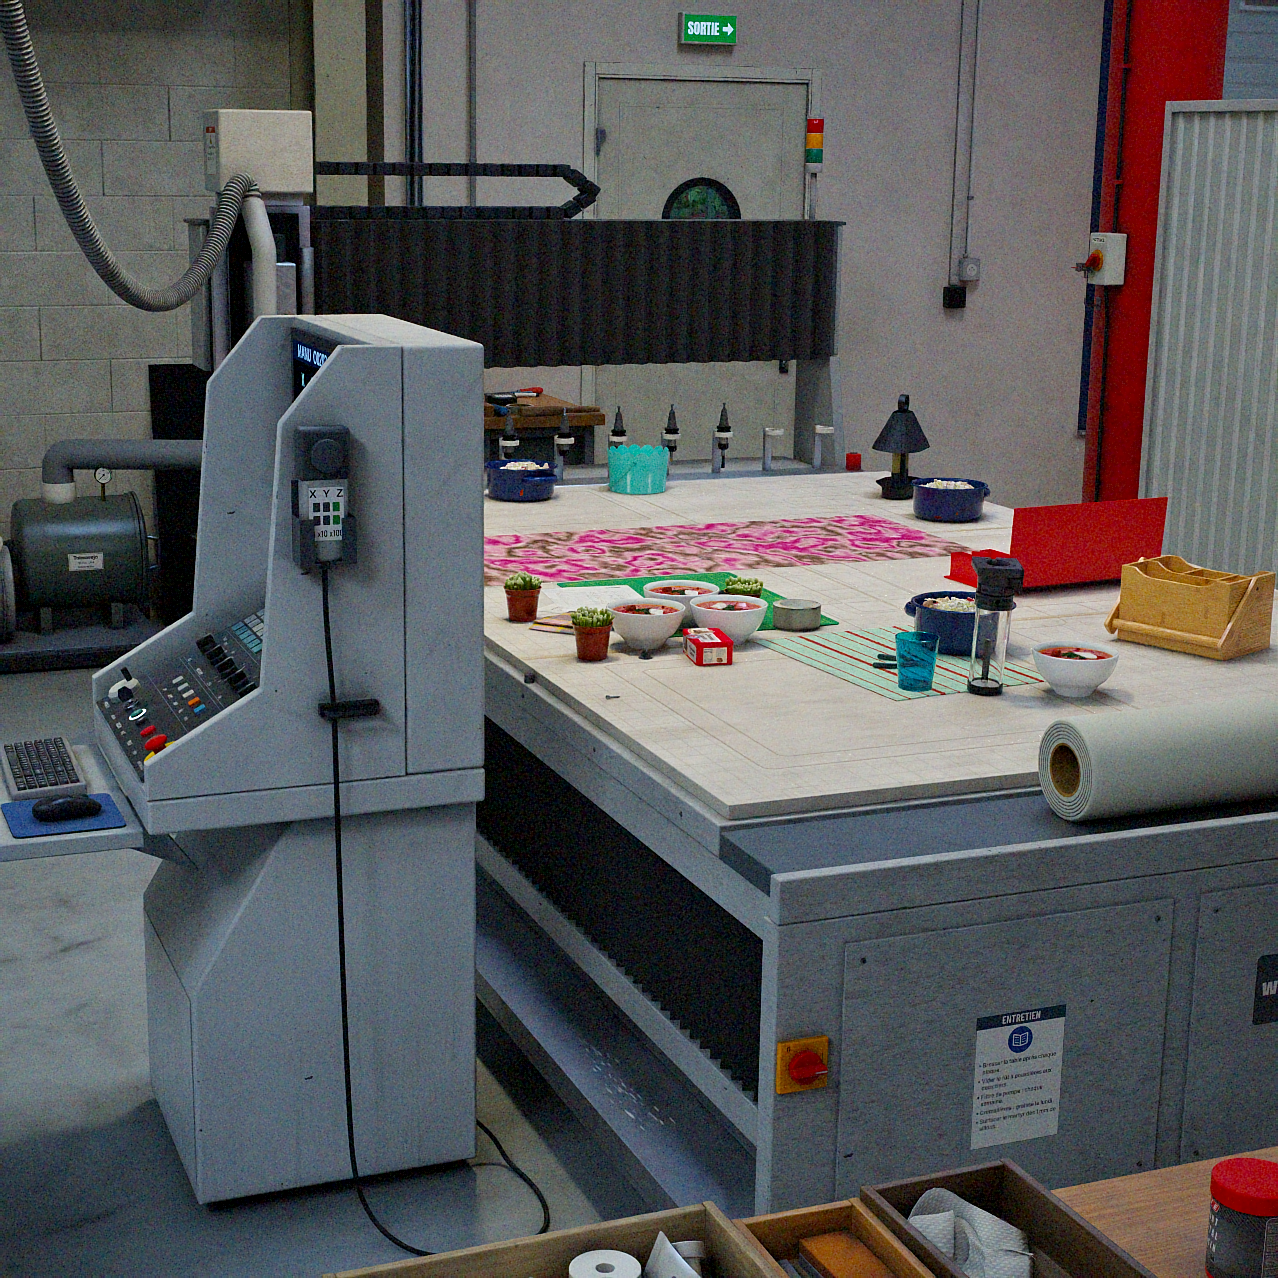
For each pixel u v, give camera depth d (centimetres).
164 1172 379.9
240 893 356.4
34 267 773.5
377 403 337.9
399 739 351.7
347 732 348.0
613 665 422.5
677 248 693.3
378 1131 371.6
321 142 762.9
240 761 342.2
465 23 788.2
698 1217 181.2
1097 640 450.7
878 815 341.6
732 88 833.4
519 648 435.4
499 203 808.1
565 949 408.4
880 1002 313.8
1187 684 414.6
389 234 654.9
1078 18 884.2
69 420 790.0
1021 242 897.3
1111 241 784.5
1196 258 756.8
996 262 894.8
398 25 779.1
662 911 361.2
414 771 354.1
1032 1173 331.8
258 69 788.1
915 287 883.0
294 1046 362.1
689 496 626.7
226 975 354.6
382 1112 371.1
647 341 696.8
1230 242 738.6
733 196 842.8
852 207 864.1
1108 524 499.8
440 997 370.5
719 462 677.9
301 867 355.5
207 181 635.1
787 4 834.4
